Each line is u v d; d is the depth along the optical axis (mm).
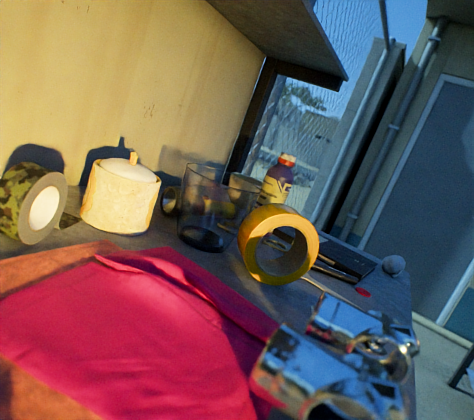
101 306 308
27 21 424
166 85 683
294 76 938
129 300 331
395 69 3125
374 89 3085
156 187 490
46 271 331
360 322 288
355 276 662
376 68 3004
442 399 1976
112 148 635
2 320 249
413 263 3207
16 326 250
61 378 223
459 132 2955
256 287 476
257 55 925
